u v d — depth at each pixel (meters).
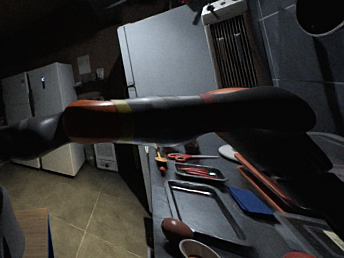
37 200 1.951
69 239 1.380
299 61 0.616
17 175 2.646
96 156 2.394
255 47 0.644
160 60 1.332
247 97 0.315
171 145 0.385
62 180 2.277
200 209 0.509
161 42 1.321
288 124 0.282
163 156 0.863
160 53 1.329
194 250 0.370
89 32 2.600
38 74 2.535
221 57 0.736
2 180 2.570
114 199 1.744
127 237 1.306
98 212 1.610
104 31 2.446
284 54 0.676
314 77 0.570
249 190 0.546
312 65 0.570
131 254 1.175
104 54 2.468
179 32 1.244
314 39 0.547
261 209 0.459
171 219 0.434
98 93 2.566
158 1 1.997
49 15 3.094
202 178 0.617
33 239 0.595
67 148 2.267
